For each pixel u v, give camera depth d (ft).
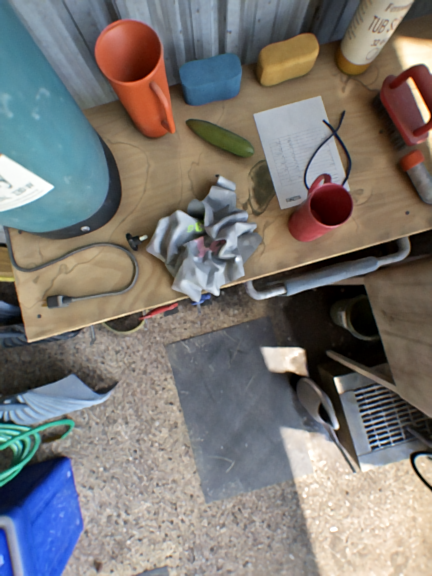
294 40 1.297
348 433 3.510
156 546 3.951
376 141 1.403
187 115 1.420
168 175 1.399
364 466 3.397
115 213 1.371
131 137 1.414
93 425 4.070
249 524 3.961
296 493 3.984
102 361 4.133
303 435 4.024
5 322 4.169
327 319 4.133
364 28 1.190
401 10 1.093
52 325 1.353
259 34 1.444
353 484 3.987
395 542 3.929
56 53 1.249
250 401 4.065
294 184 1.387
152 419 4.070
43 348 4.152
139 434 4.055
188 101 1.392
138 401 4.089
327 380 3.779
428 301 1.708
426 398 2.002
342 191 1.083
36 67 0.727
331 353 3.898
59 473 3.704
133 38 1.085
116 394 4.098
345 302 3.728
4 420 3.192
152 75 1.012
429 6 1.568
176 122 1.418
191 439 4.036
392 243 4.046
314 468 4.007
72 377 3.165
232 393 4.075
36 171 0.792
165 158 1.406
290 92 1.424
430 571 3.899
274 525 3.957
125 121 1.420
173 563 3.936
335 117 1.413
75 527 3.784
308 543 3.936
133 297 1.360
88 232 1.360
